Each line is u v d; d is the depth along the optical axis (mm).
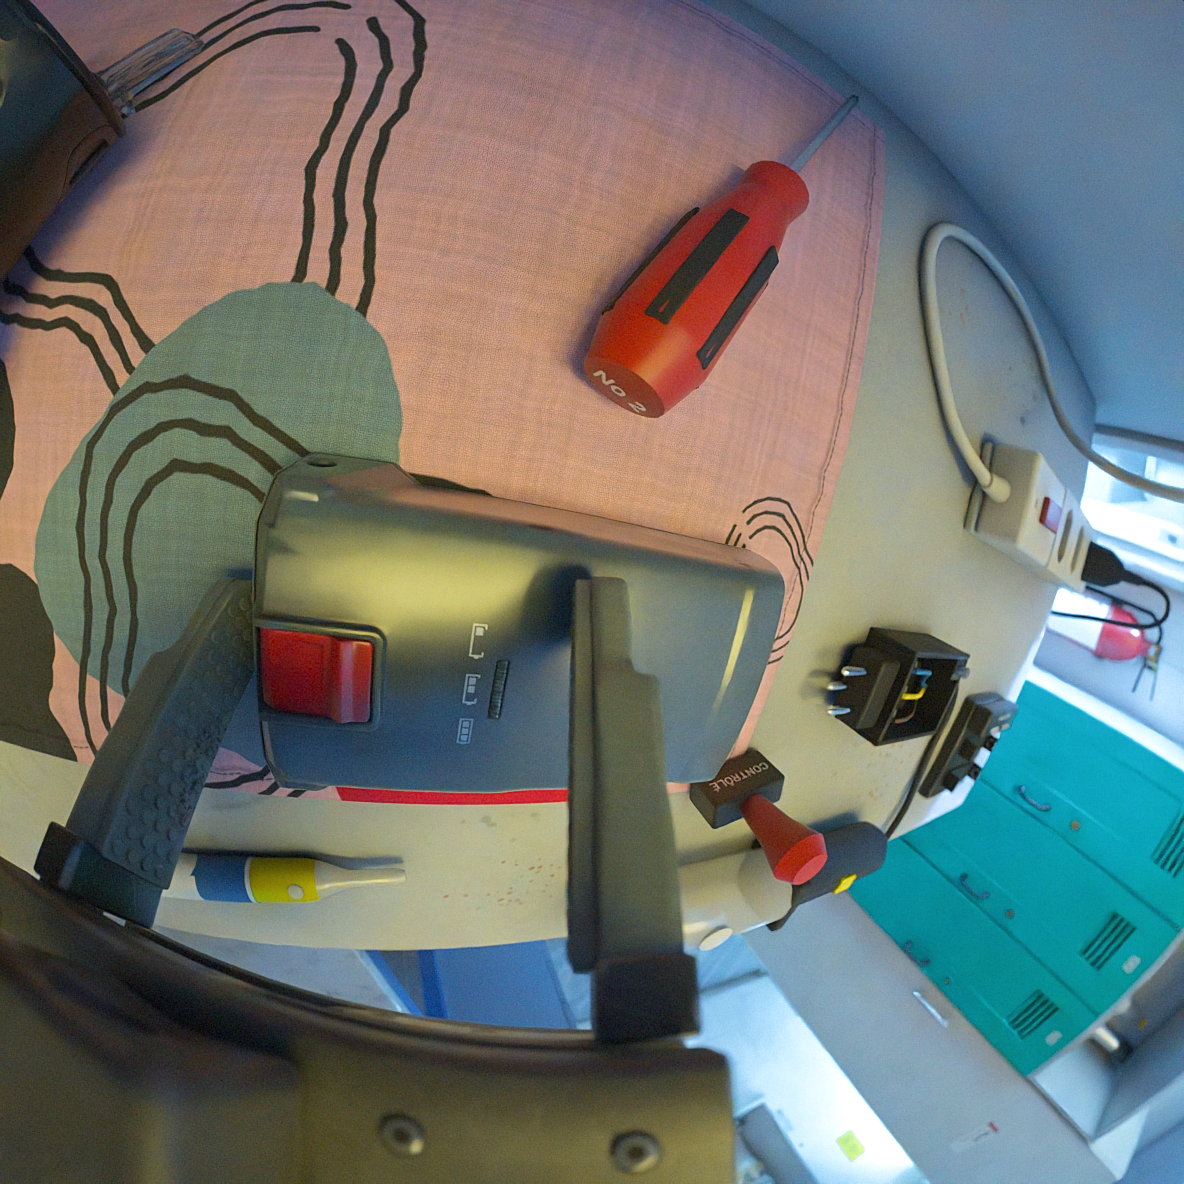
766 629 132
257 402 95
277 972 290
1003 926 749
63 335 63
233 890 121
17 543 73
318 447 105
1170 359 138
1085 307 166
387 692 99
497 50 74
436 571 96
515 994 895
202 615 84
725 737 141
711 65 91
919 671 191
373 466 104
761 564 138
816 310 138
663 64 88
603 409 128
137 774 57
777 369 141
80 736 98
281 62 55
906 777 288
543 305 111
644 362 95
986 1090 549
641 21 78
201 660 79
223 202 70
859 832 244
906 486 184
